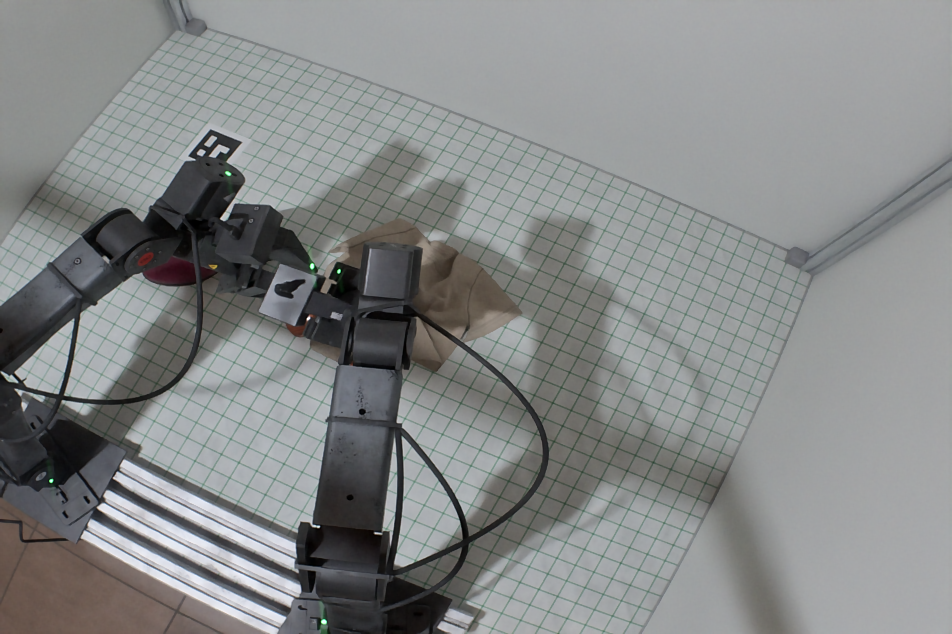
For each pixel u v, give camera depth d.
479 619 1.097
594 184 1.318
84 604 1.731
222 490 1.123
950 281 0.794
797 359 1.169
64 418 1.086
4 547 1.748
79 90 1.191
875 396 0.844
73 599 1.731
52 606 1.717
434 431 1.176
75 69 1.143
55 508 1.034
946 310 0.773
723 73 0.946
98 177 1.253
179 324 1.191
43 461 0.942
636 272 1.277
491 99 1.250
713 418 1.216
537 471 1.170
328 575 0.698
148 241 0.757
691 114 1.065
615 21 0.935
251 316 1.205
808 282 1.299
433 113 1.335
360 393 0.719
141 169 1.263
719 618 0.890
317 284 0.831
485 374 1.208
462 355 1.214
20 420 0.800
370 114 1.325
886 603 0.582
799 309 1.283
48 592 1.727
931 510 0.605
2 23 0.892
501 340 1.226
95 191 1.245
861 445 0.812
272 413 1.164
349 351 0.767
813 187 1.101
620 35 0.959
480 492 1.155
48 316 0.710
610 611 1.115
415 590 1.060
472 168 1.309
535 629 1.099
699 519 1.166
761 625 0.777
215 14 1.298
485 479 1.161
